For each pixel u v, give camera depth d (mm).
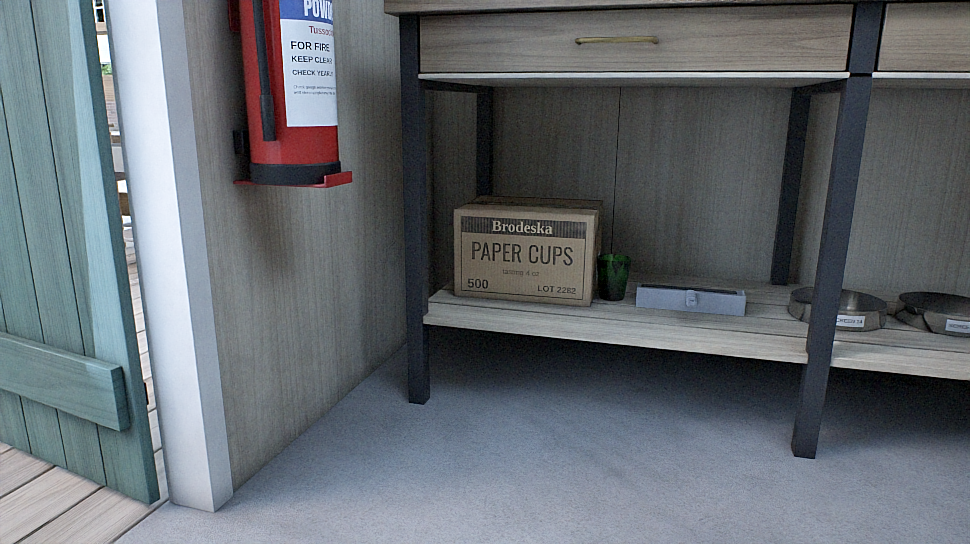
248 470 1193
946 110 1579
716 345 1286
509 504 1129
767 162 1726
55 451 1195
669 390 1589
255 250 1164
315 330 1389
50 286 1076
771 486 1185
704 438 1358
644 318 1448
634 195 1846
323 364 1433
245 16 983
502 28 1243
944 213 1635
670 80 1305
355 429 1388
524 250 1530
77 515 1084
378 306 1689
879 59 1079
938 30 1044
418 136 1347
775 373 1693
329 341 1452
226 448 1117
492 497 1149
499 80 1387
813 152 1688
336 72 1389
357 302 1570
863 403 1521
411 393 1504
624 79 1282
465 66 1281
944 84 1294
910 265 1687
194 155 987
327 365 1451
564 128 1856
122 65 930
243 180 1090
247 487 1172
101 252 990
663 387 1606
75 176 977
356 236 1539
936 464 1257
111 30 924
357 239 1545
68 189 992
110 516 1083
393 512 1104
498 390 1584
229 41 1051
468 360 1769
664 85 1606
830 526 1070
